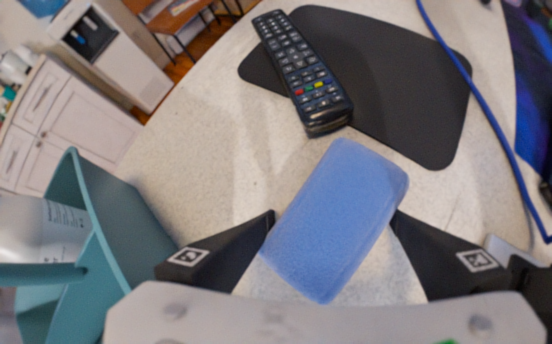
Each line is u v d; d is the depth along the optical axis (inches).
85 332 5.92
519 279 2.68
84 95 32.87
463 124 5.29
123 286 3.39
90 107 35.39
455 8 6.84
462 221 4.64
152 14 50.64
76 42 32.91
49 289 7.41
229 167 7.90
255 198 7.17
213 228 7.30
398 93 6.49
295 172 7.02
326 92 6.65
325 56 8.04
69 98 30.63
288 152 7.34
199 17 60.58
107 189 6.29
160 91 55.13
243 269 4.07
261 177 7.36
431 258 2.54
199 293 2.02
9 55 20.30
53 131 30.57
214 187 7.83
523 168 3.94
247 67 9.20
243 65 9.33
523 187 3.63
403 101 6.34
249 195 7.28
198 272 2.71
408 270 4.87
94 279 5.29
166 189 8.58
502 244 3.52
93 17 32.61
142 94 51.14
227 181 7.74
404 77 6.59
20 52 18.89
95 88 42.07
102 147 42.09
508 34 5.07
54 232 4.64
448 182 5.18
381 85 6.81
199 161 8.46
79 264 4.57
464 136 5.32
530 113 4.06
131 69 44.85
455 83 5.76
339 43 8.06
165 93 56.79
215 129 8.75
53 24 23.81
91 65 36.32
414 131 5.90
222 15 57.15
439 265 2.24
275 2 11.01
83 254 4.57
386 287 4.94
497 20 5.56
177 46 61.30
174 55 64.95
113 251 3.85
